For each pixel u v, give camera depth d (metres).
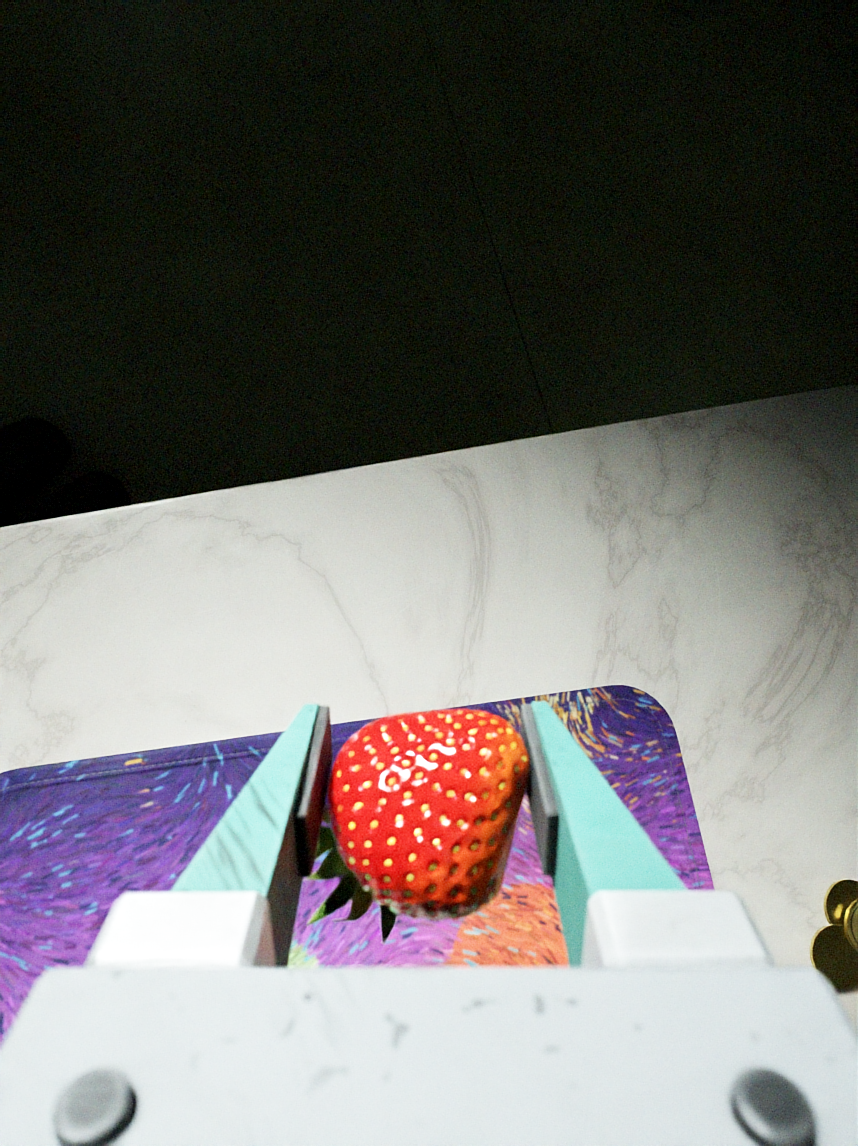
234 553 0.366
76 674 0.341
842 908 0.349
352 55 1.681
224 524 0.370
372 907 0.326
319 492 0.381
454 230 1.575
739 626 0.386
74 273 1.440
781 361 1.576
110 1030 0.068
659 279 1.601
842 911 0.349
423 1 1.755
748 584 0.394
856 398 0.437
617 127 1.712
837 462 0.422
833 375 1.582
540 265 1.575
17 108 1.535
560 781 0.119
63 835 0.320
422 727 0.133
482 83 1.703
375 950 0.321
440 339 1.494
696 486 0.407
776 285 1.634
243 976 0.073
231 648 0.353
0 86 1.545
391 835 0.124
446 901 0.125
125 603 0.353
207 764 0.335
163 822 0.326
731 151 1.732
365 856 0.125
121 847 0.321
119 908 0.090
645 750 0.360
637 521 0.397
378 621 0.365
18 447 1.249
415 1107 0.061
